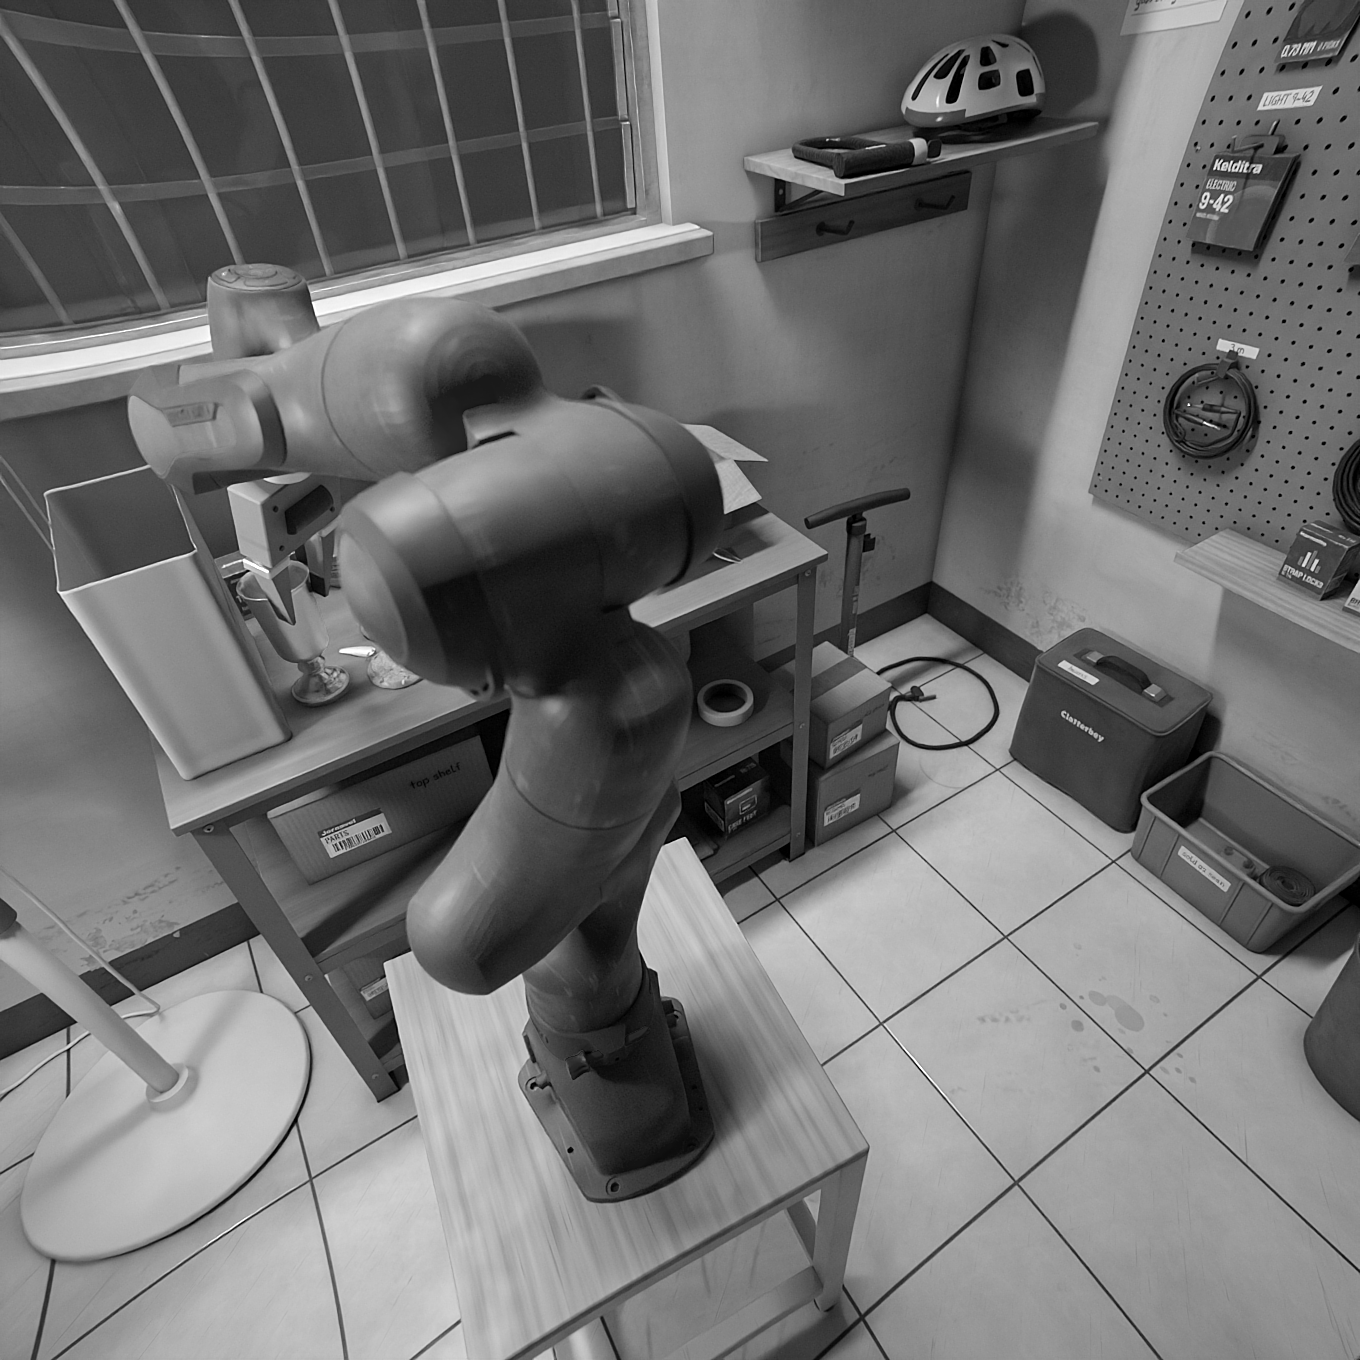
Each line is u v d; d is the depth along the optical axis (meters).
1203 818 1.802
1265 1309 1.218
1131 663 1.758
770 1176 0.829
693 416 1.610
